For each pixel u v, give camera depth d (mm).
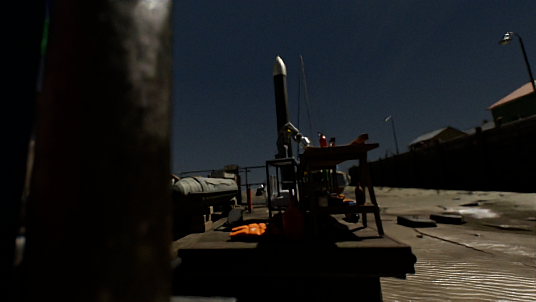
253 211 3925
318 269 1501
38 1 865
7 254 710
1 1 749
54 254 513
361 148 1715
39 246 518
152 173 672
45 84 594
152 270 627
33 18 842
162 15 799
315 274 1542
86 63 601
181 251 1695
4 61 743
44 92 589
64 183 541
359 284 1696
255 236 1767
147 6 737
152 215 658
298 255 1538
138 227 613
